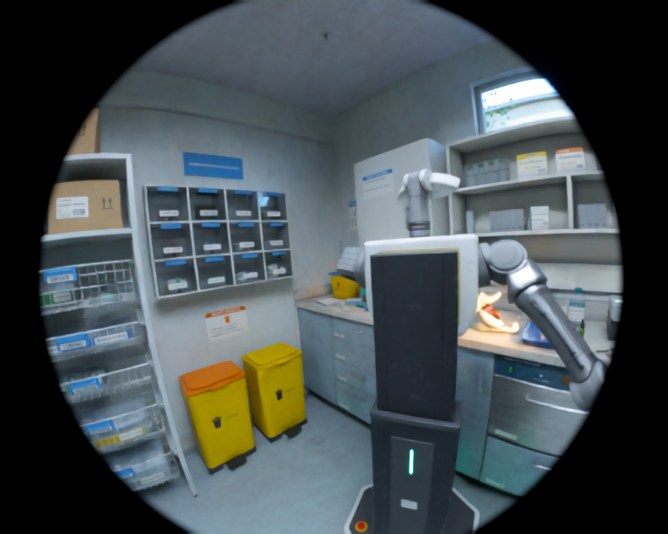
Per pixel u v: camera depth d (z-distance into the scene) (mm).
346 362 1809
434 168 1478
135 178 1386
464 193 1481
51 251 1109
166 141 1481
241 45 1300
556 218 1216
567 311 1225
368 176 1777
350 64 1582
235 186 1807
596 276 1080
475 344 1093
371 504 977
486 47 1278
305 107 2127
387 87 1863
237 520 1123
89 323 1264
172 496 1233
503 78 1315
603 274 1051
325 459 1552
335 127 2342
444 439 594
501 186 1282
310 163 2237
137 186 1398
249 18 1090
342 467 1478
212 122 1660
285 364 1753
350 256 868
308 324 2108
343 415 1993
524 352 941
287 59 1484
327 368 1993
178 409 1603
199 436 1393
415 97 1712
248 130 1840
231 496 1279
